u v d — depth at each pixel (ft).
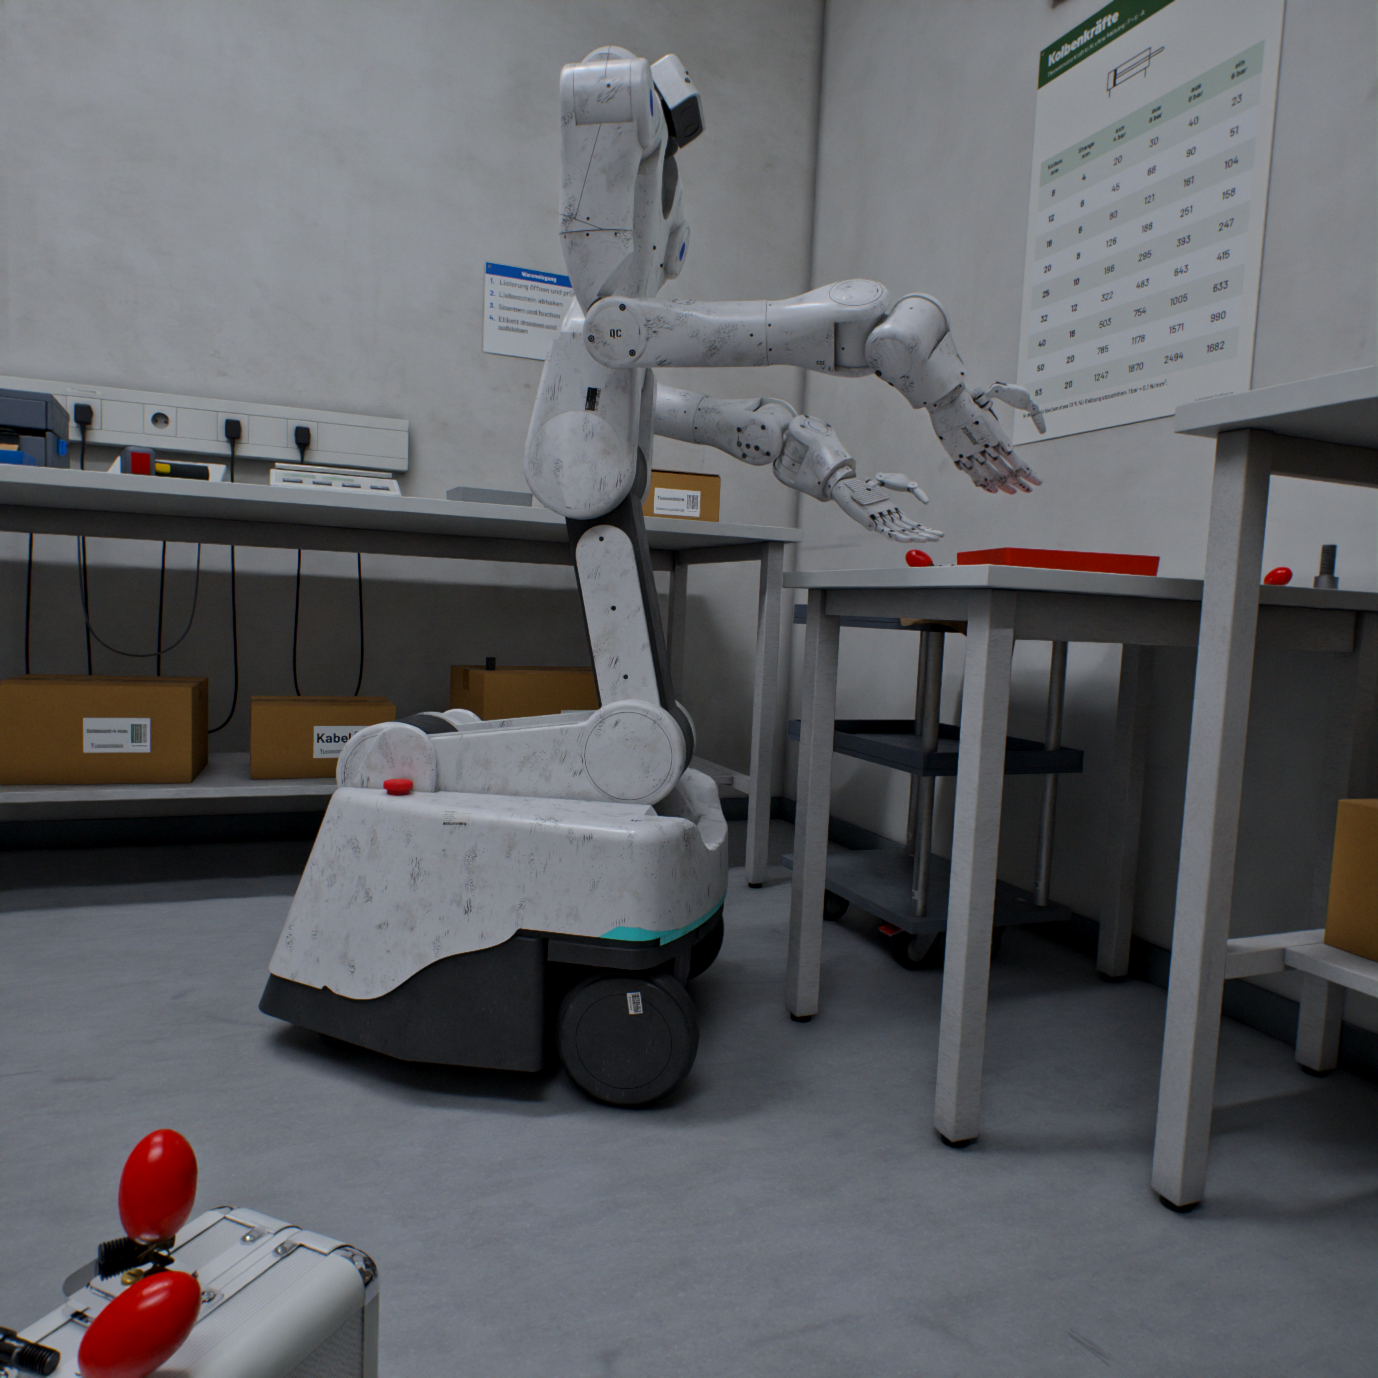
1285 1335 3.122
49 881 7.268
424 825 4.412
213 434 8.156
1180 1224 3.682
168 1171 1.318
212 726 8.550
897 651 8.769
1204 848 3.627
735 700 10.376
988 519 7.677
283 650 8.704
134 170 7.958
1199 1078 3.694
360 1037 4.402
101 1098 4.237
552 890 4.230
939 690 5.883
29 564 7.743
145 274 8.053
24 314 7.777
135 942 6.106
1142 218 6.332
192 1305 1.166
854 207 9.481
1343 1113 4.601
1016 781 7.364
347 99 8.483
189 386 8.245
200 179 8.134
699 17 9.553
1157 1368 2.958
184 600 8.380
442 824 4.384
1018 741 6.737
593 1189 3.737
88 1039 4.780
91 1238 3.329
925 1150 4.117
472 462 9.153
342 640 8.878
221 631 8.507
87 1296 1.269
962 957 4.055
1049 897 7.044
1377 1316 3.229
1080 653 6.796
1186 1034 3.691
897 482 5.100
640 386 4.675
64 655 8.093
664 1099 4.447
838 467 5.057
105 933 6.239
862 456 9.314
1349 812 3.768
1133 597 4.240
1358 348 5.079
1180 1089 3.713
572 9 9.106
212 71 8.094
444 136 8.799
